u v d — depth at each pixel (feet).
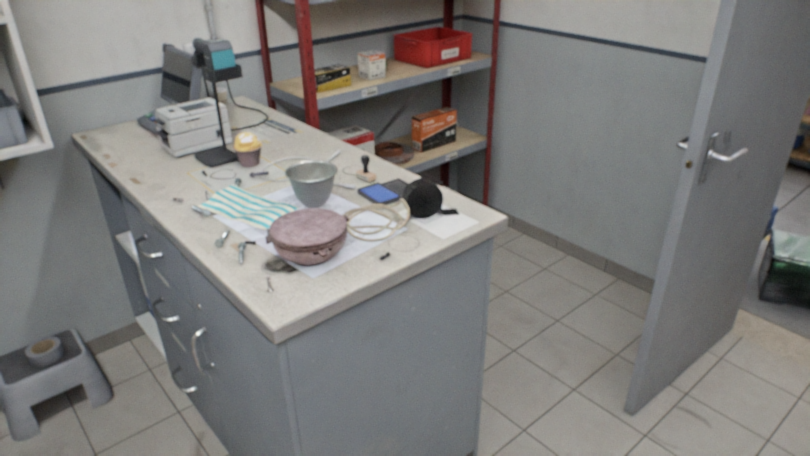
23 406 6.664
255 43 7.938
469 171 11.449
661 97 7.994
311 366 4.077
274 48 8.149
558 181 9.850
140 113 7.280
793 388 7.344
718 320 7.722
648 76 8.037
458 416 5.719
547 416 7.023
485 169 10.400
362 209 4.970
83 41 6.569
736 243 6.973
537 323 8.570
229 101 7.842
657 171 8.405
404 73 8.604
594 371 7.681
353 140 8.512
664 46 7.728
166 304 6.013
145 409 7.189
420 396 5.136
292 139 6.551
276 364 3.940
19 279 7.050
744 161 6.111
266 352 4.019
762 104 5.834
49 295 7.359
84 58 6.639
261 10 7.792
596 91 8.734
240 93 8.065
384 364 4.621
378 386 4.676
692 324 7.077
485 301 5.260
